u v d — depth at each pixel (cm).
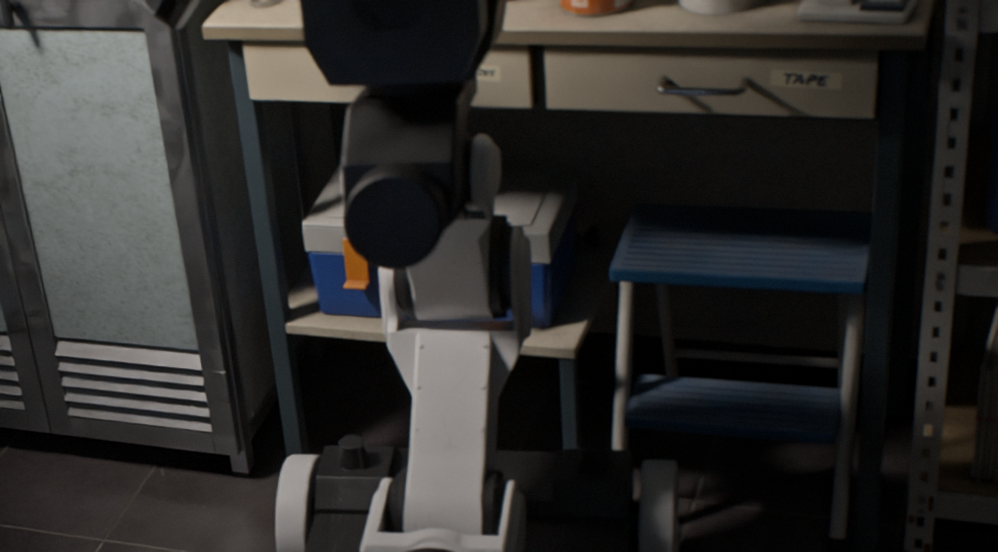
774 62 241.6
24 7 285.8
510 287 256.2
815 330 308.3
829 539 278.2
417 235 212.2
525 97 259.3
